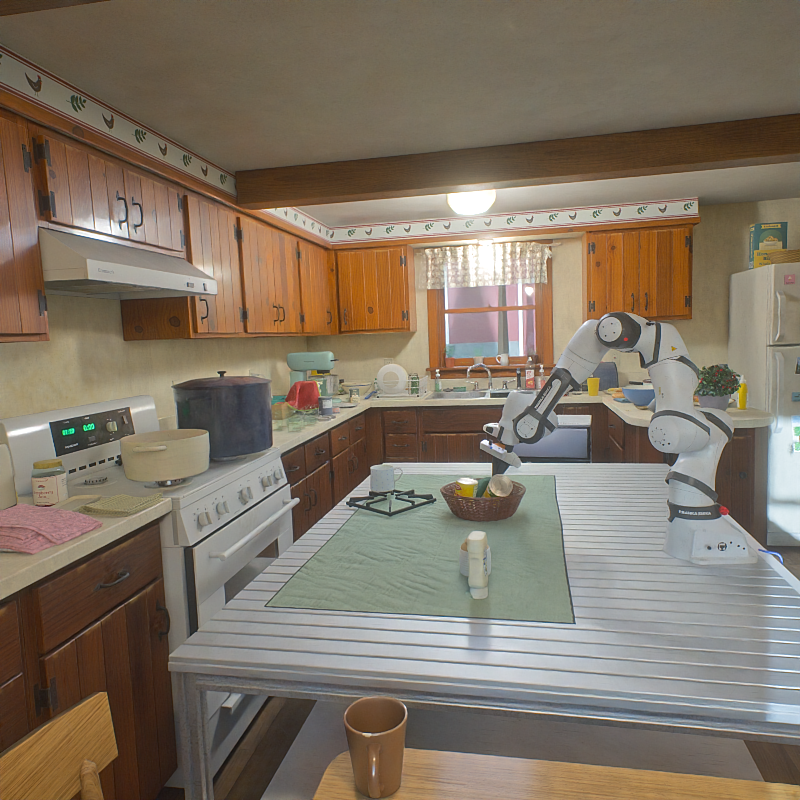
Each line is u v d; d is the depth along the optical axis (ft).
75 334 7.565
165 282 6.919
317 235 13.331
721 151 8.081
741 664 3.679
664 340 5.426
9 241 5.299
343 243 14.169
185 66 5.786
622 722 3.496
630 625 4.198
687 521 5.317
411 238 13.870
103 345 8.064
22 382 6.751
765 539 9.346
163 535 5.820
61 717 2.409
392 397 14.073
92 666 4.778
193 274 7.634
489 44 5.593
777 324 11.475
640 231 13.052
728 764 5.151
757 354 12.187
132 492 6.120
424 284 15.073
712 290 13.892
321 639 4.204
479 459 13.244
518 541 5.935
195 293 8.136
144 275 6.534
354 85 6.361
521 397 6.461
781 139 7.942
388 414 13.514
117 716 5.060
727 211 13.672
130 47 5.388
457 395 14.628
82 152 6.217
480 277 14.645
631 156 8.284
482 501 6.433
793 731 3.340
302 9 4.874
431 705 3.726
